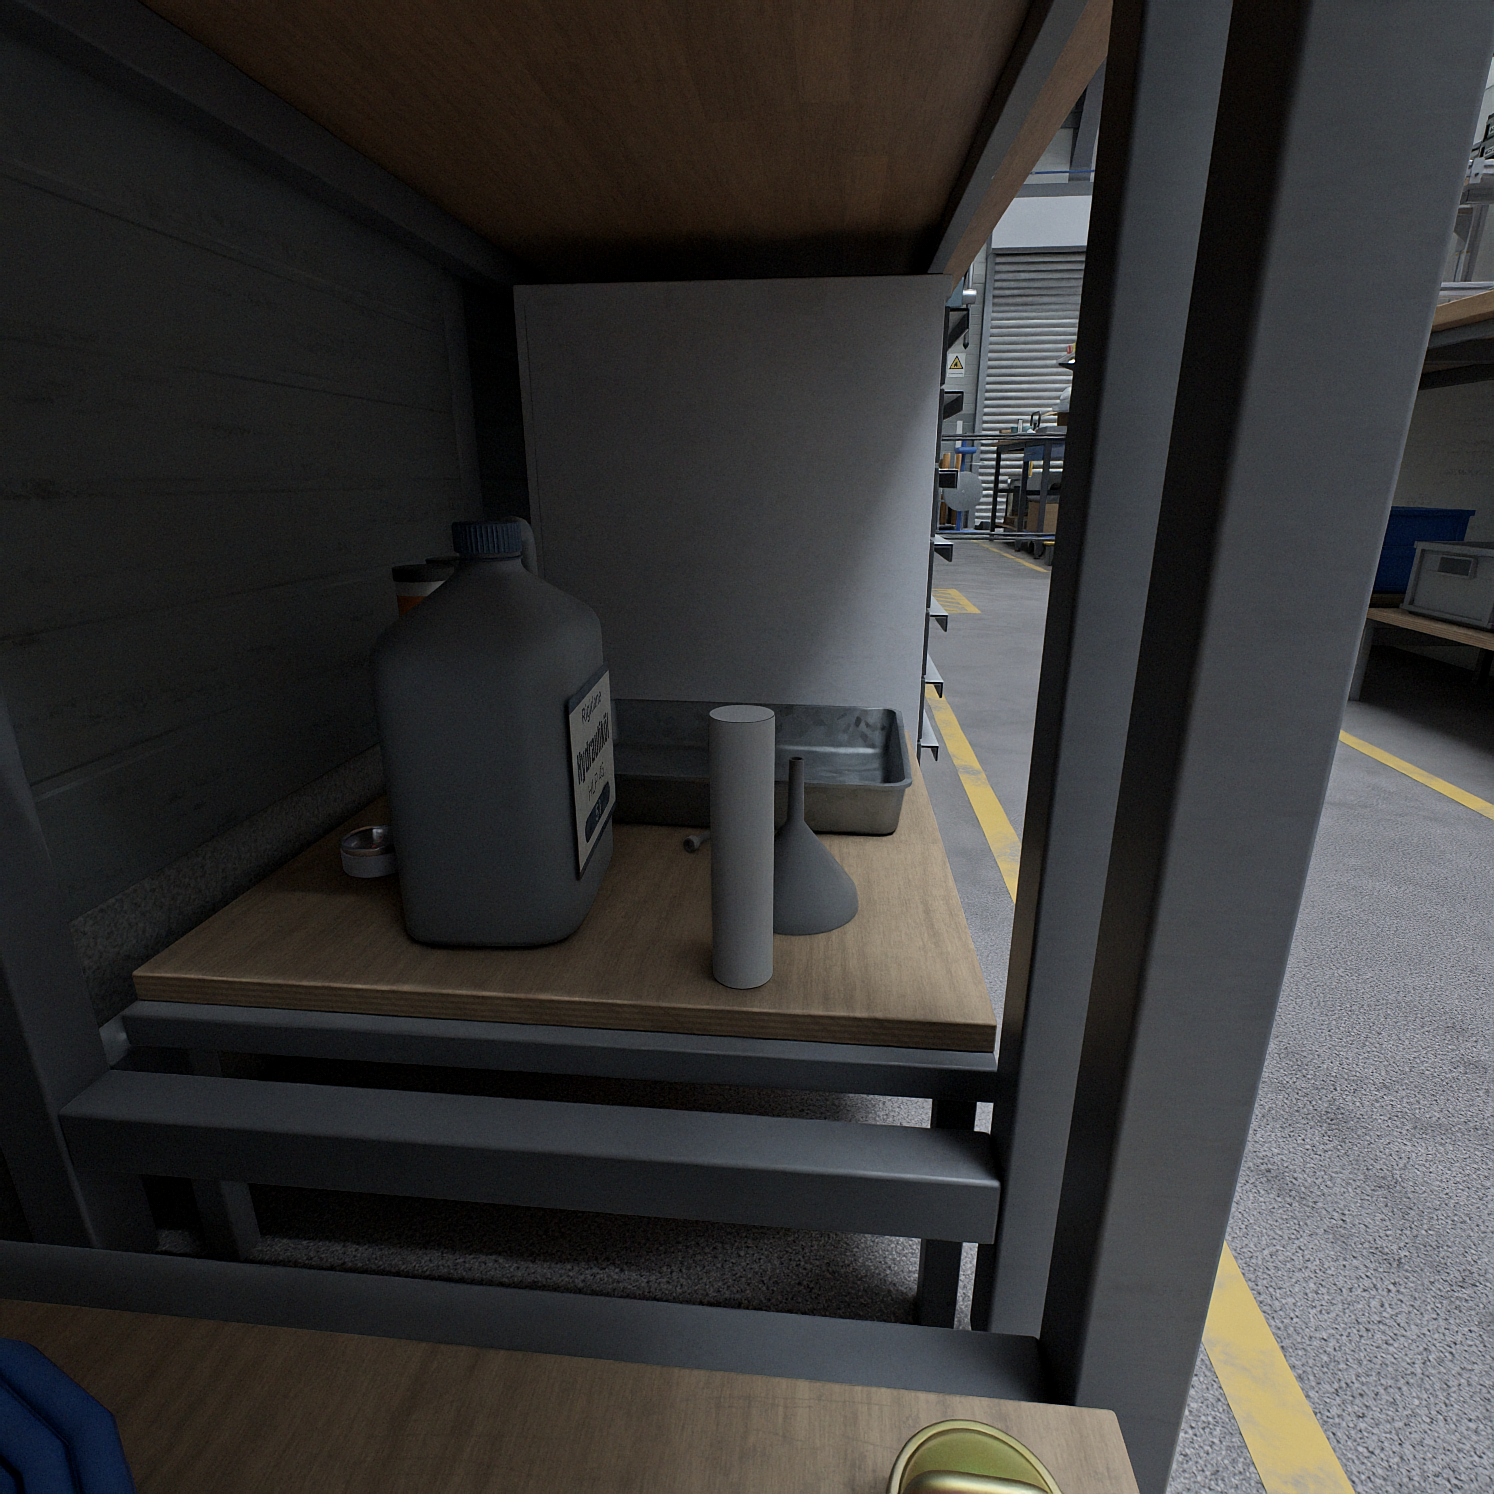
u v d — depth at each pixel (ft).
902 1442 0.935
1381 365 0.694
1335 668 0.771
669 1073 1.709
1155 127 0.994
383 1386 0.994
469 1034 1.738
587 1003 1.735
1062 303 29.083
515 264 3.966
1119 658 1.188
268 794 2.677
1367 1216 2.148
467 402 4.035
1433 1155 2.340
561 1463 0.916
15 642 1.832
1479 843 4.334
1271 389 0.707
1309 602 0.756
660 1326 1.249
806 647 3.977
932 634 10.167
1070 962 1.343
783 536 3.830
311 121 2.409
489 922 1.879
